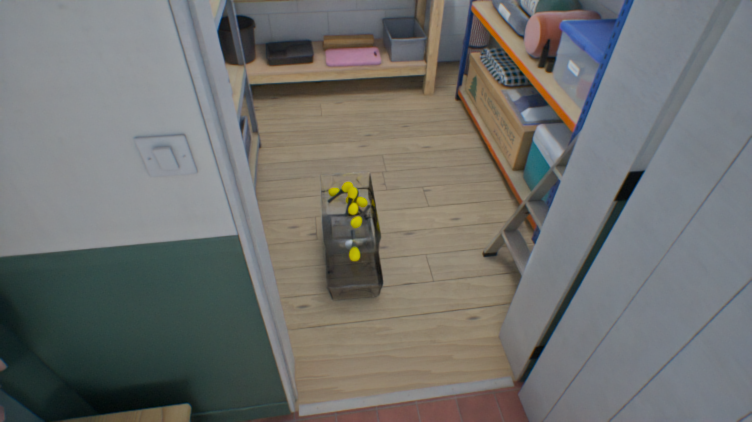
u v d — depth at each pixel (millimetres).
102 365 1240
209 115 749
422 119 3103
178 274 1021
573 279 1274
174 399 1439
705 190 783
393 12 3427
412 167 2707
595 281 1128
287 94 3330
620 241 1018
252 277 1062
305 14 3344
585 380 1223
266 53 3128
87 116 722
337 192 2179
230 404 1522
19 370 1096
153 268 995
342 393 1690
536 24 2131
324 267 2134
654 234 913
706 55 812
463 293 2034
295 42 3296
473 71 3011
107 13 621
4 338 1056
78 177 801
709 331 808
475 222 2370
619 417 1094
